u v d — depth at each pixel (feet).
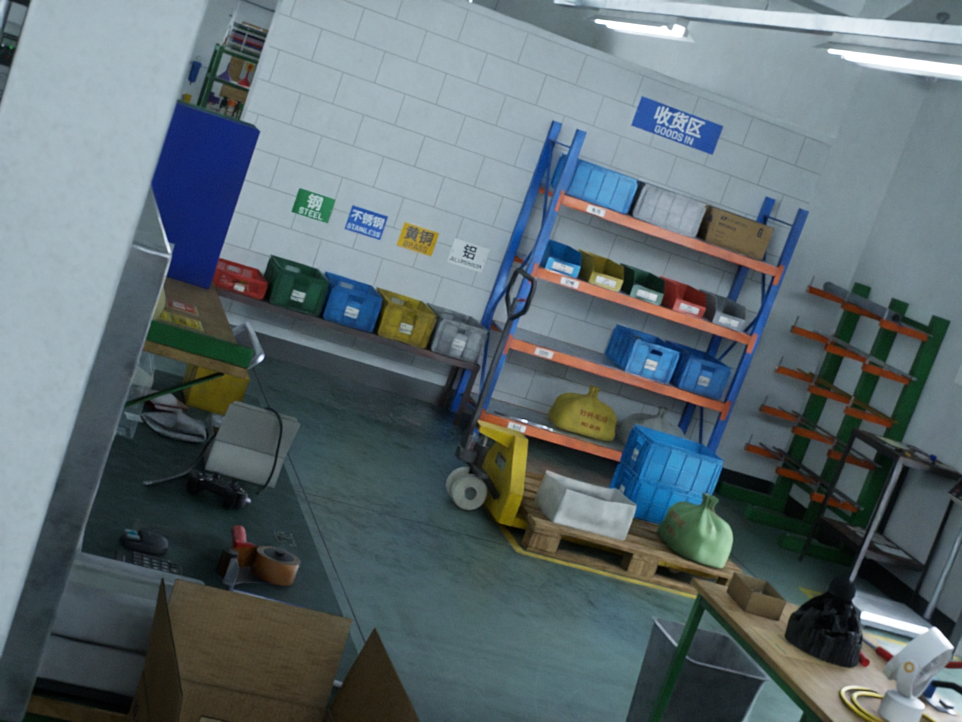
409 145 31.330
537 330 32.983
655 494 26.803
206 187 9.654
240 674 7.852
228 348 7.959
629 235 32.958
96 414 4.404
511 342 30.941
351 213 31.354
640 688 17.561
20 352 3.274
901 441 30.923
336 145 30.972
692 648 17.872
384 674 7.569
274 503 12.757
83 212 3.234
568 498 24.517
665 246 33.219
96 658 8.173
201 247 9.739
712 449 32.614
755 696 16.902
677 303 31.765
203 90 43.384
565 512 24.570
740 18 22.444
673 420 34.285
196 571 10.636
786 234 33.838
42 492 3.359
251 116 30.426
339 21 30.386
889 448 28.670
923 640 13.552
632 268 32.569
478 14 31.015
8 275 3.229
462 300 32.413
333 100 30.736
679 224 31.610
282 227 31.115
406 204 31.616
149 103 3.212
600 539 24.589
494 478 25.624
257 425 12.867
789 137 33.293
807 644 14.895
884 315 30.718
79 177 3.215
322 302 30.172
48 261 3.241
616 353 32.585
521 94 31.632
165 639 7.099
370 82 30.827
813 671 14.395
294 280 29.922
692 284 33.590
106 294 3.287
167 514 11.573
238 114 42.656
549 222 30.505
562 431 32.080
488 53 31.257
